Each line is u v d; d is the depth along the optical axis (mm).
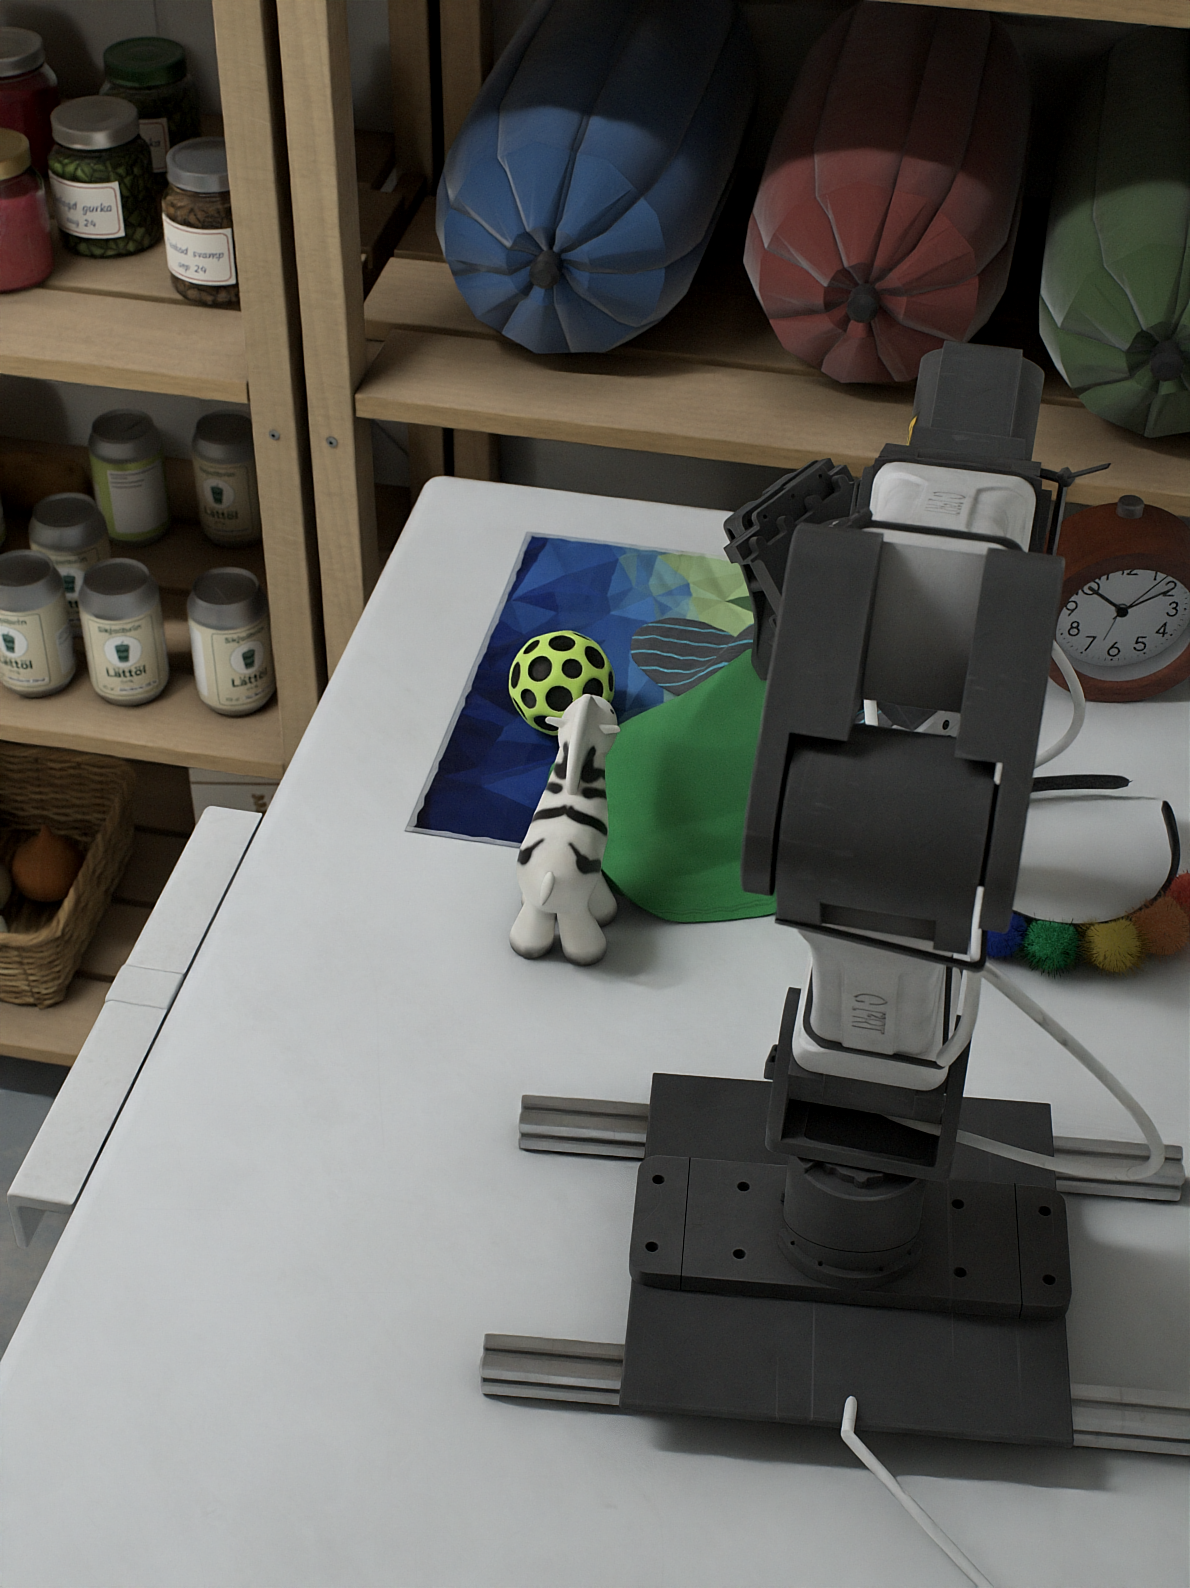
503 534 1592
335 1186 1161
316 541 1830
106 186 1818
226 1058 1226
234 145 1599
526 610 1525
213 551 2188
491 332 1780
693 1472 1039
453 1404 1065
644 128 1634
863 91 1670
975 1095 1210
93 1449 1046
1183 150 1614
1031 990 1267
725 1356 1053
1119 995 1265
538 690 1390
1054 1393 1040
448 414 1702
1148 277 1555
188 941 1302
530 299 1665
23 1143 2297
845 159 1609
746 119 1814
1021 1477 1039
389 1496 1029
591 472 2237
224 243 1768
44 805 2461
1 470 2206
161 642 1989
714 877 1325
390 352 1755
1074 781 1378
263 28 1542
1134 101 1695
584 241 1630
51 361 1746
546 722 1409
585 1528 1018
